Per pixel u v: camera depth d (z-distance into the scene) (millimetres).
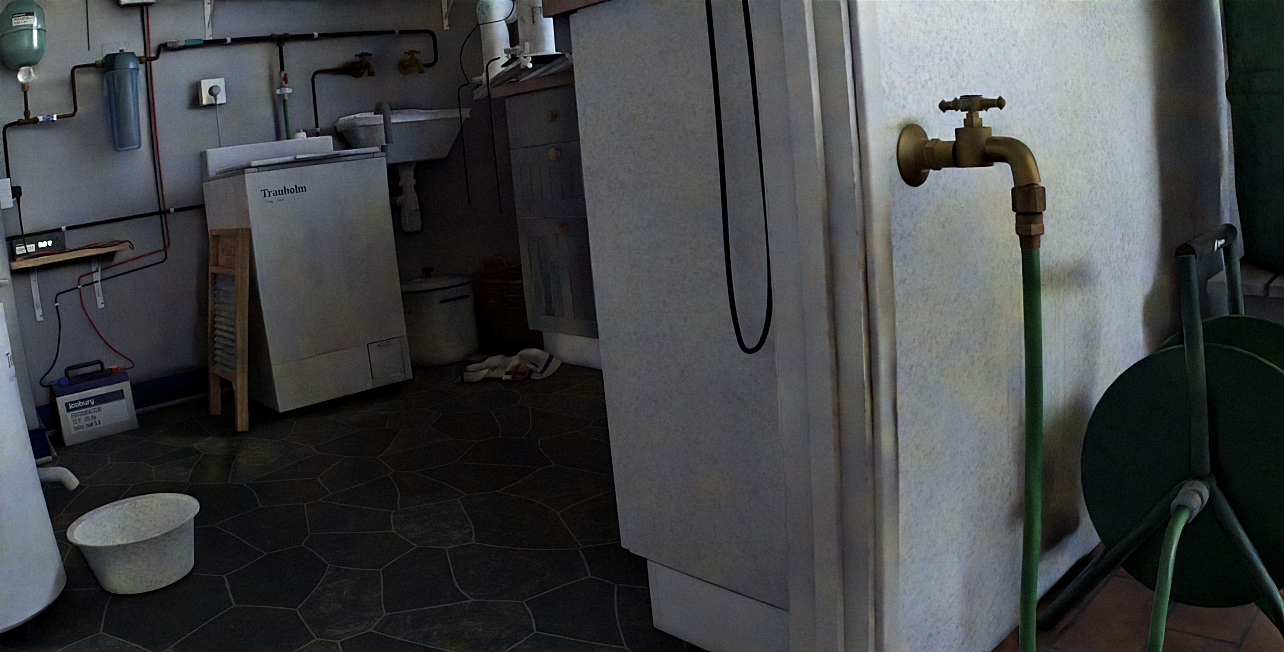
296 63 2963
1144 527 978
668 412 1126
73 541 1355
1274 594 868
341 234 2535
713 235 1013
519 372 2697
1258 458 893
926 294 880
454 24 3382
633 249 1114
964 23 902
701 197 1015
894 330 823
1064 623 1119
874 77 773
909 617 921
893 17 809
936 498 932
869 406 827
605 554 1495
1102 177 1205
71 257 2291
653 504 1184
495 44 3026
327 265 2514
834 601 878
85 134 2481
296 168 2418
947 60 881
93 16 2443
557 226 2663
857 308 808
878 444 830
